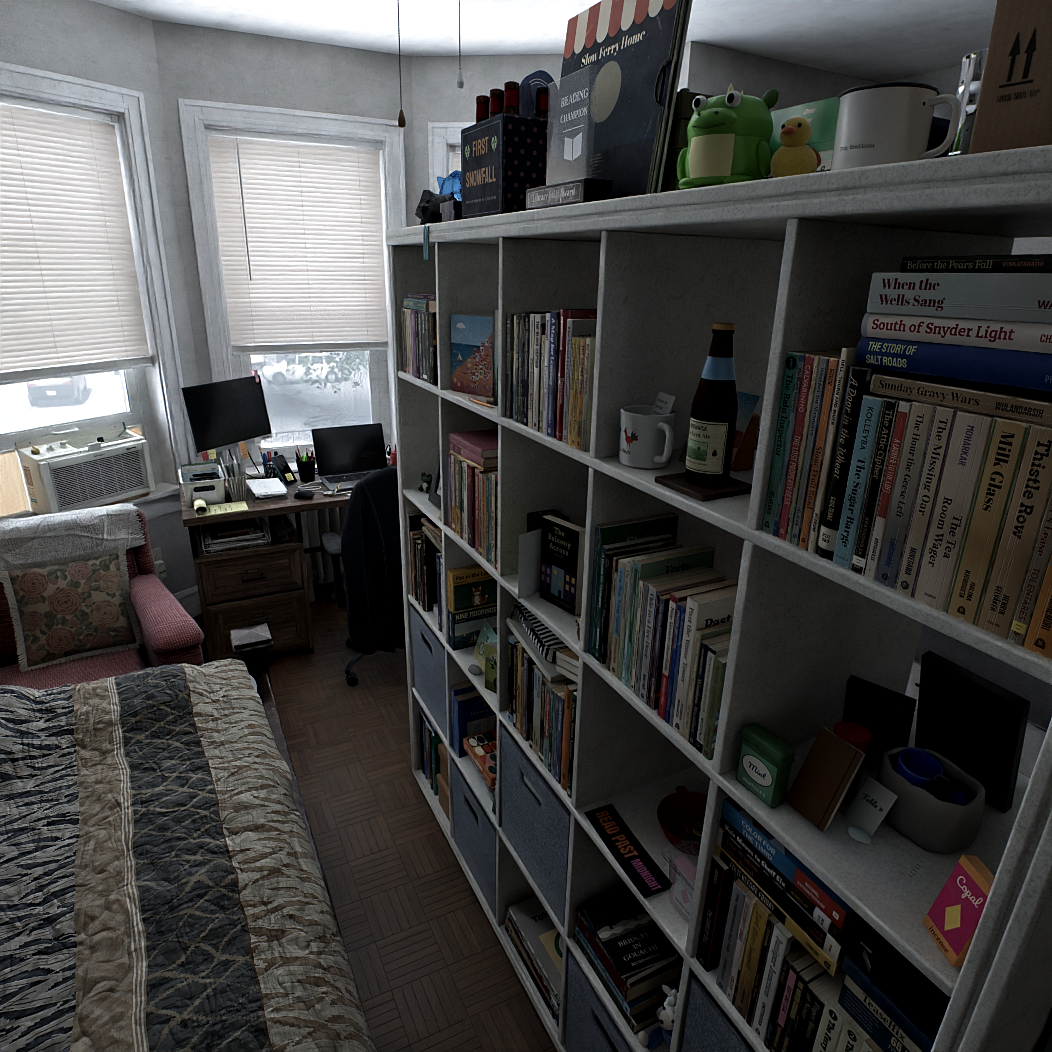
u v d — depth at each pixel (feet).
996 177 1.680
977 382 2.029
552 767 4.659
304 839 4.732
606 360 3.425
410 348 6.108
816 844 2.663
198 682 6.088
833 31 9.250
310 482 10.698
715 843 3.186
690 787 4.601
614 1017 4.285
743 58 10.312
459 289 5.307
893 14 8.548
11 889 4.116
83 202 9.105
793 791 2.852
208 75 9.788
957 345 1.900
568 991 4.927
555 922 4.924
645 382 3.574
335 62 10.454
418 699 7.467
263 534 9.911
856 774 2.812
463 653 6.156
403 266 6.174
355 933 6.192
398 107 11.058
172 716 5.646
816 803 2.758
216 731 5.613
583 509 5.086
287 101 10.338
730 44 9.949
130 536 8.590
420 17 9.164
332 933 4.069
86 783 4.986
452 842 7.064
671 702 3.317
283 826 4.718
